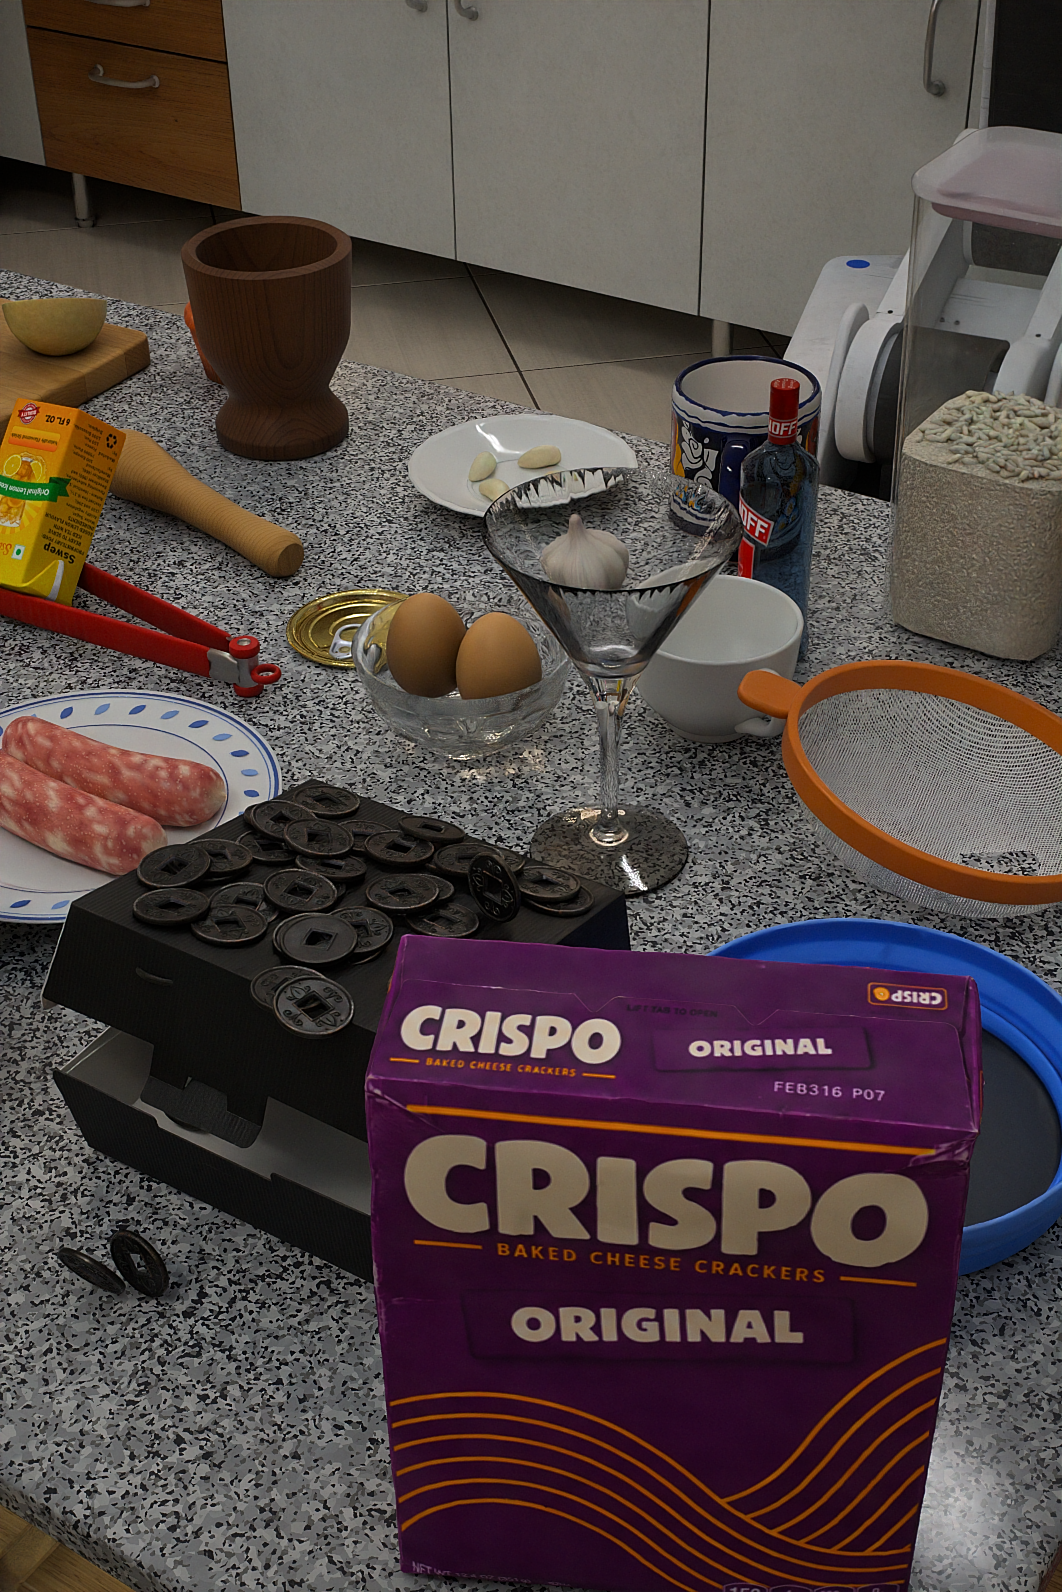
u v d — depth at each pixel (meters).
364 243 3.797
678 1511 0.617
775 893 0.944
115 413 1.378
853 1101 0.531
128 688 1.097
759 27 2.865
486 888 0.781
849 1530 0.616
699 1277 0.568
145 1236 0.781
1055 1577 1.276
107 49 3.552
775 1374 0.585
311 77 3.339
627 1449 0.606
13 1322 0.748
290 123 3.410
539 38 3.068
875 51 2.789
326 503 1.267
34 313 1.368
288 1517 0.679
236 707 1.080
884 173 2.869
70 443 1.129
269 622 1.151
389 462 1.311
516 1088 0.537
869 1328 0.571
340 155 3.385
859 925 0.875
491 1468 0.620
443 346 3.406
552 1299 0.582
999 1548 0.665
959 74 2.740
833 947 0.881
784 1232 0.549
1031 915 0.928
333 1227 0.747
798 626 1.020
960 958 0.868
